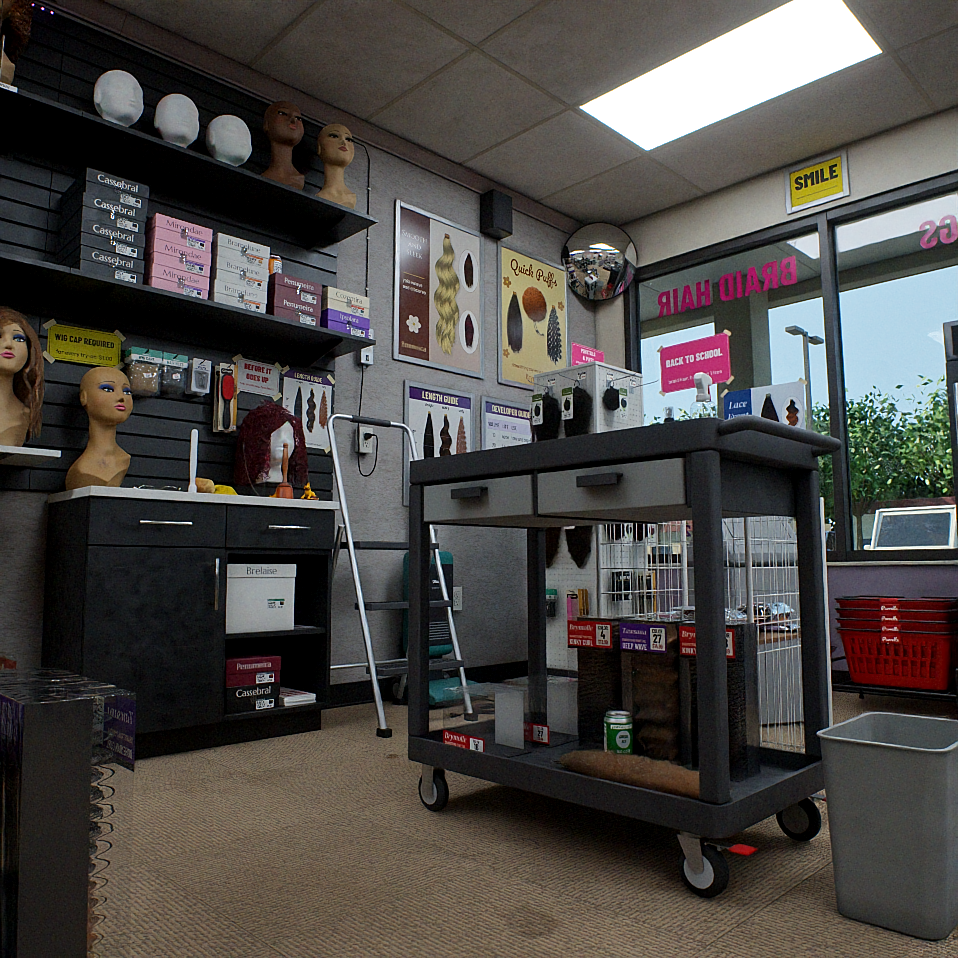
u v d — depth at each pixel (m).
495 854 1.664
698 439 1.471
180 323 3.034
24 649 2.596
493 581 4.172
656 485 1.534
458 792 2.130
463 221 4.236
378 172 3.847
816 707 1.724
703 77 3.393
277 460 3.029
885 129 3.776
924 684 3.103
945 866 1.239
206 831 1.801
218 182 3.029
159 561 2.513
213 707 2.597
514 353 4.427
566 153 4.043
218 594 2.644
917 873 1.250
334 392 3.539
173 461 2.993
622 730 1.818
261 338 3.246
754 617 2.113
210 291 2.891
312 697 2.923
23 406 2.372
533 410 3.660
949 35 3.078
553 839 1.755
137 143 2.733
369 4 2.937
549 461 1.727
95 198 2.580
